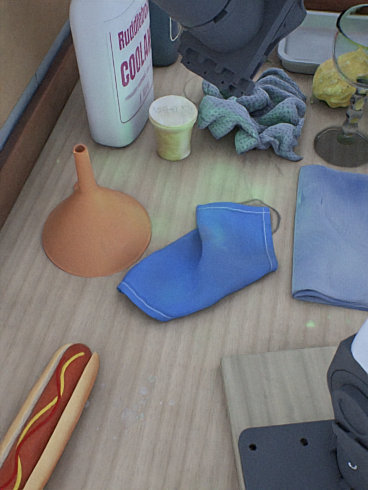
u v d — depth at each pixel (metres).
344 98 0.647
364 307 0.495
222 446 0.422
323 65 0.653
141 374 0.460
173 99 0.600
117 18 0.513
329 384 0.330
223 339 0.480
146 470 0.411
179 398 0.446
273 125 0.644
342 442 0.328
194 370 0.462
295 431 0.402
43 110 0.623
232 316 0.494
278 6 0.400
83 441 0.426
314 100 0.689
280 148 0.613
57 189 0.599
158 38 0.701
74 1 0.510
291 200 0.583
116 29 0.518
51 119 0.650
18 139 0.576
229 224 0.554
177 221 0.567
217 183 0.601
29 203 0.586
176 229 0.560
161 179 0.606
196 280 0.507
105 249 0.516
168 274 0.514
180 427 0.431
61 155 0.633
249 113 0.664
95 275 0.523
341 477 0.381
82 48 0.535
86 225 0.506
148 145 0.642
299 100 0.630
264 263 0.518
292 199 0.584
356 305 0.493
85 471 0.412
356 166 0.613
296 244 0.535
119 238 0.520
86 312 0.499
